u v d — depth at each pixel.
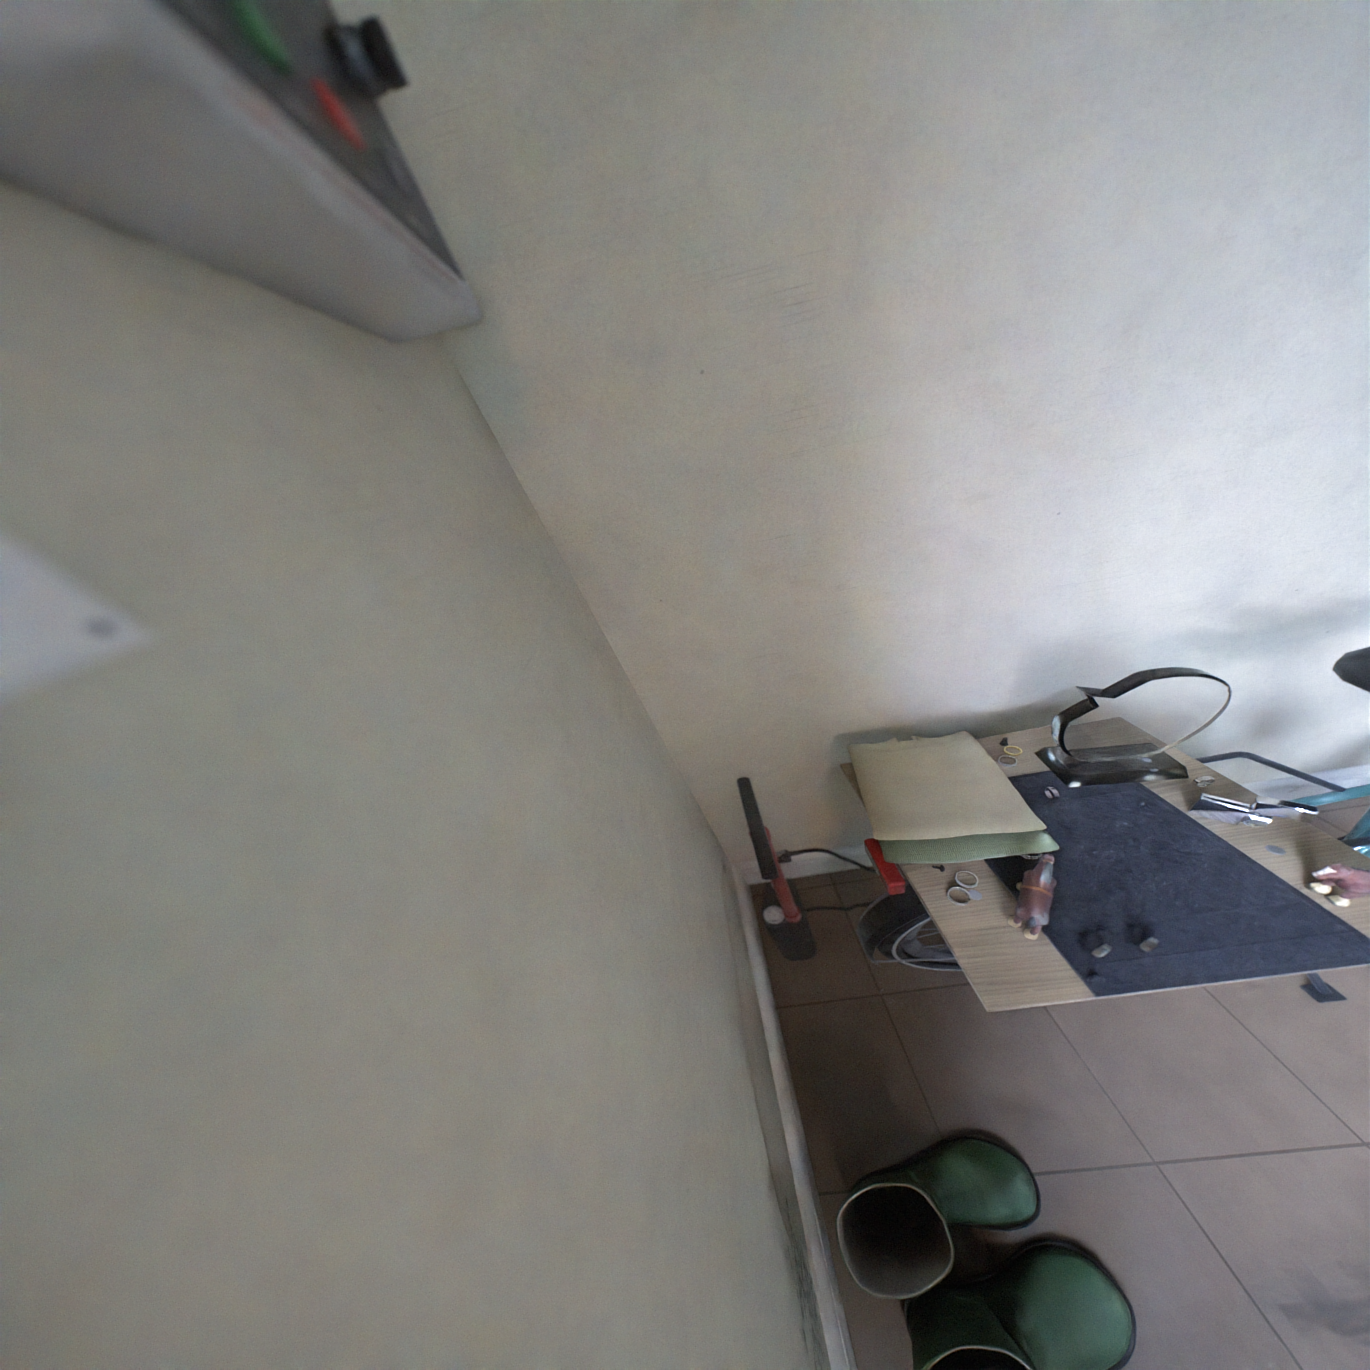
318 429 0.208
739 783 0.868
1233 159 0.352
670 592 0.590
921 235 0.370
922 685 0.751
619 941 0.346
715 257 0.370
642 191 0.342
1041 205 0.363
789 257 0.374
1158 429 0.491
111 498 0.122
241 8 0.132
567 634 0.469
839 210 0.357
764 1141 0.575
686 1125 0.355
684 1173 0.324
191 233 0.155
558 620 0.455
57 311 0.124
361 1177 0.127
